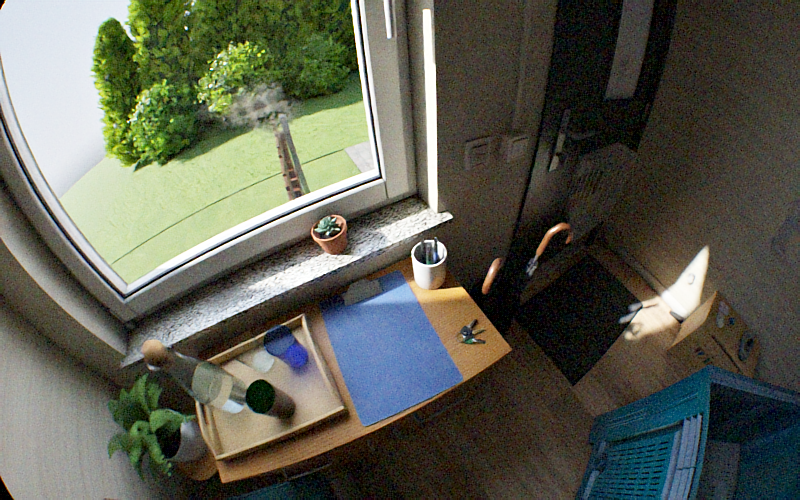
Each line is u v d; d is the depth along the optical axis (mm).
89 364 323
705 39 580
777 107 383
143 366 464
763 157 562
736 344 747
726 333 806
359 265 694
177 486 404
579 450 929
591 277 1598
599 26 543
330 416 452
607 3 488
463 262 962
